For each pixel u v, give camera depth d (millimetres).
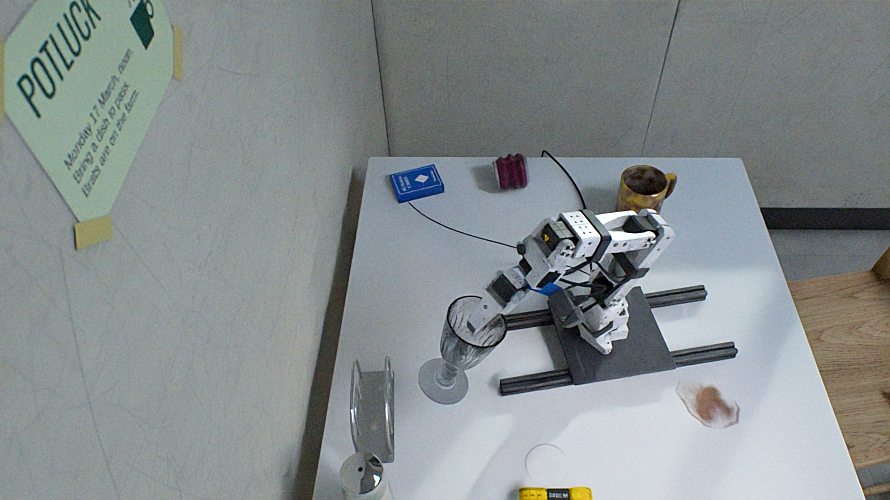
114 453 503
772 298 1146
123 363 515
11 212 390
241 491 777
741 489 938
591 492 922
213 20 683
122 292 513
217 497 705
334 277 1273
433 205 1310
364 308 1155
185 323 624
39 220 415
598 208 1293
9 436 390
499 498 939
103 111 482
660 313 1133
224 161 716
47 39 419
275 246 900
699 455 972
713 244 1227
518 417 1017
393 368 1078
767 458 966
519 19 1703
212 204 685
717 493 936
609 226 892
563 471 962
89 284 469
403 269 1209
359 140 1529
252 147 805
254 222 814
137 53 529
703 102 1870
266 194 859
